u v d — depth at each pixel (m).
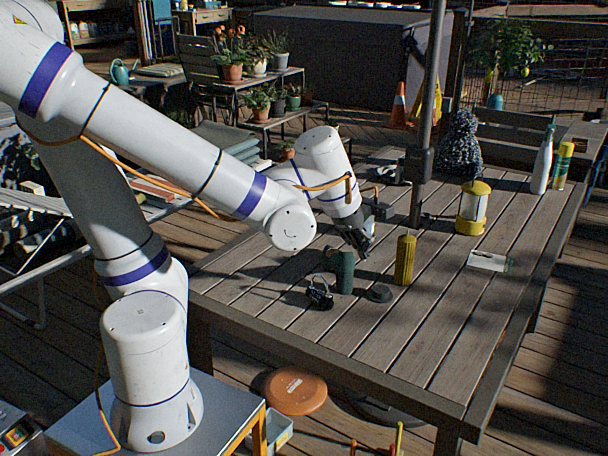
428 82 1.542
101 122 0.832
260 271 1.507
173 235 3.266
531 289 1.432
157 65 4.973
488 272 1.511
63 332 2.409
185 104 4.602
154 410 1.046
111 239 1.063
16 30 0.766
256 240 1.674
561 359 2.269
